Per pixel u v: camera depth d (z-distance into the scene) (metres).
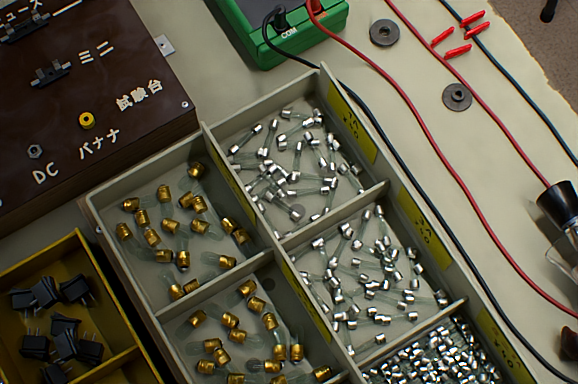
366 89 0.776
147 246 0.678
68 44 0.746
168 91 0.730
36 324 0.710
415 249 0.675
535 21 1.676
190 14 0.801
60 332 0.695
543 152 0.756
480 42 0.786
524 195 0.744
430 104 0.771
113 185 0.663
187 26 0.797
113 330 0.708
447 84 0.777
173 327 0.658
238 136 0.706
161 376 0.652
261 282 0.668
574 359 0.682
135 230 0.682
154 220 0.685
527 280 0.717
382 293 0.665
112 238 0.678
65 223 0.740
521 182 0.748
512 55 0.785
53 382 0.681
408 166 0.753
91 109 0.726
